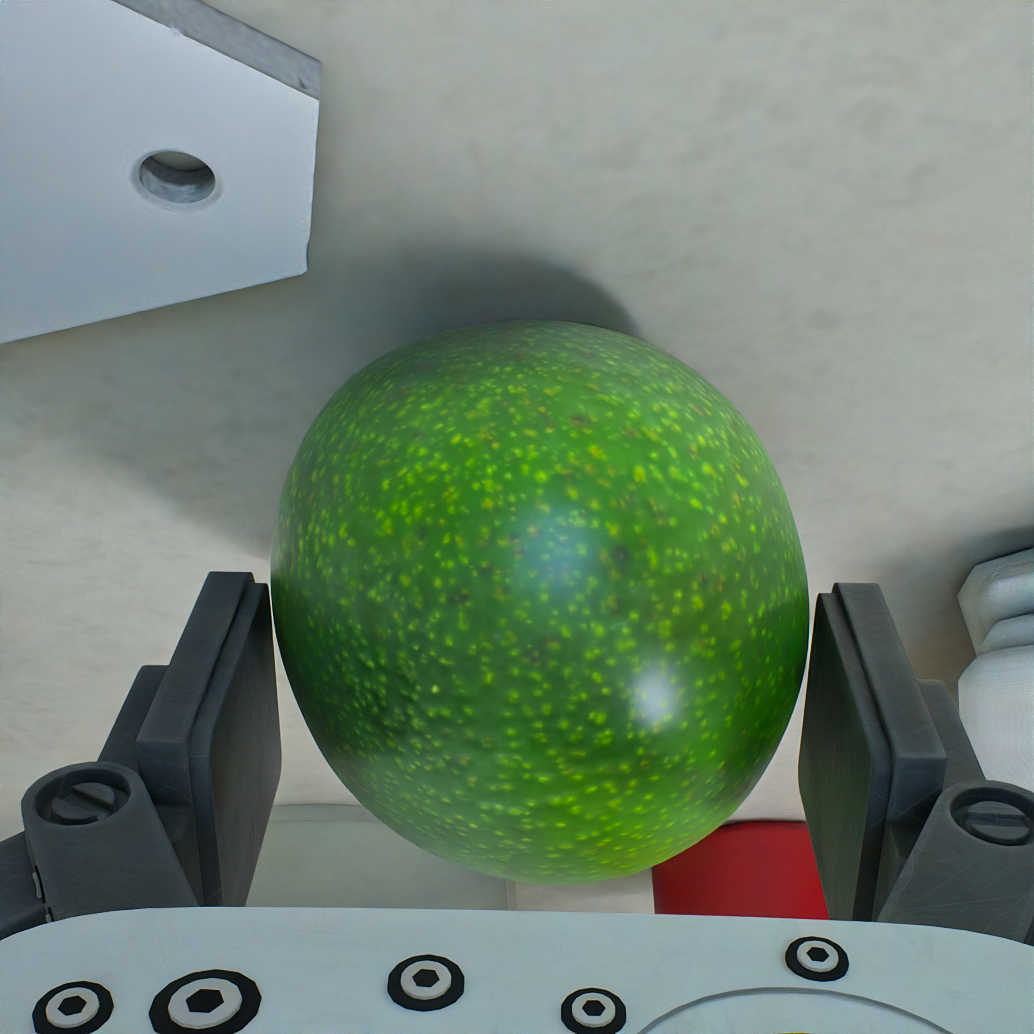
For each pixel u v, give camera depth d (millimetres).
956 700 318
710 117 169
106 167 166
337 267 190
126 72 154
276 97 157
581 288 195
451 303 197
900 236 187
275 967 118
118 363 207
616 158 174
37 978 118
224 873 166
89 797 152
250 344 204
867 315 201
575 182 177
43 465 230
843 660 172
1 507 240
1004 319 202
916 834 155
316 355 206
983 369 212
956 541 256
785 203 181
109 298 185
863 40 159
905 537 255
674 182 178
